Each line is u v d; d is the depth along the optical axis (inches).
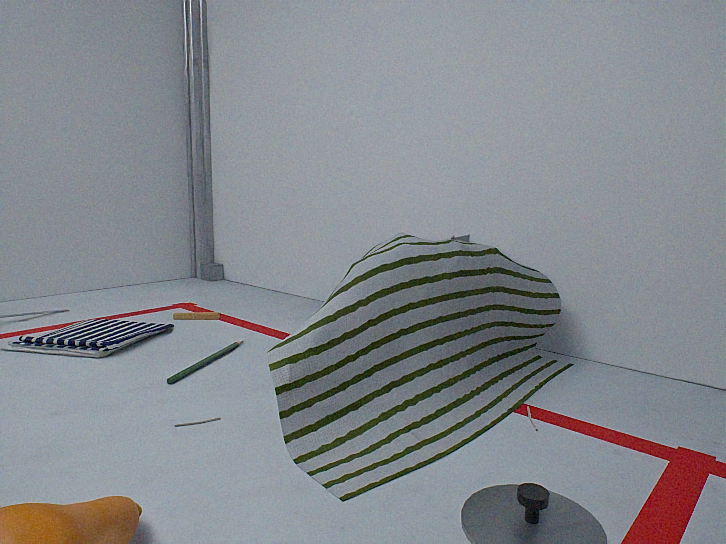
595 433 18.39
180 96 46.12
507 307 23.86
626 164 24.26
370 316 18.39
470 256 21.31
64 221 40.28
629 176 24.23
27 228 38.49
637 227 24.22
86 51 40.14
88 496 14.34
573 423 19.16
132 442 17.38
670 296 23.60
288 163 40.24
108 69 41.46
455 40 29.55
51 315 34.07
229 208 46.17
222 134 45.74
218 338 29.35
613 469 16.04
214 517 13.50
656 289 23.95
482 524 11.84
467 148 29.73
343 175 36.46
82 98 40.29
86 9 39.83
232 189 45.57
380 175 34.23
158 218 45.83
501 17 27.59
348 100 35.44
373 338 18.45
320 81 37.03
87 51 40.19
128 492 14.55
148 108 44.14
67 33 39.05
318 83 37.19
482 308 22.52
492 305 23.24
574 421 19.32
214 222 48.01
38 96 38.11
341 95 35.82
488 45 28.24
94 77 40.76
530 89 26.94
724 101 21.54
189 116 46.31
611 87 24.36
